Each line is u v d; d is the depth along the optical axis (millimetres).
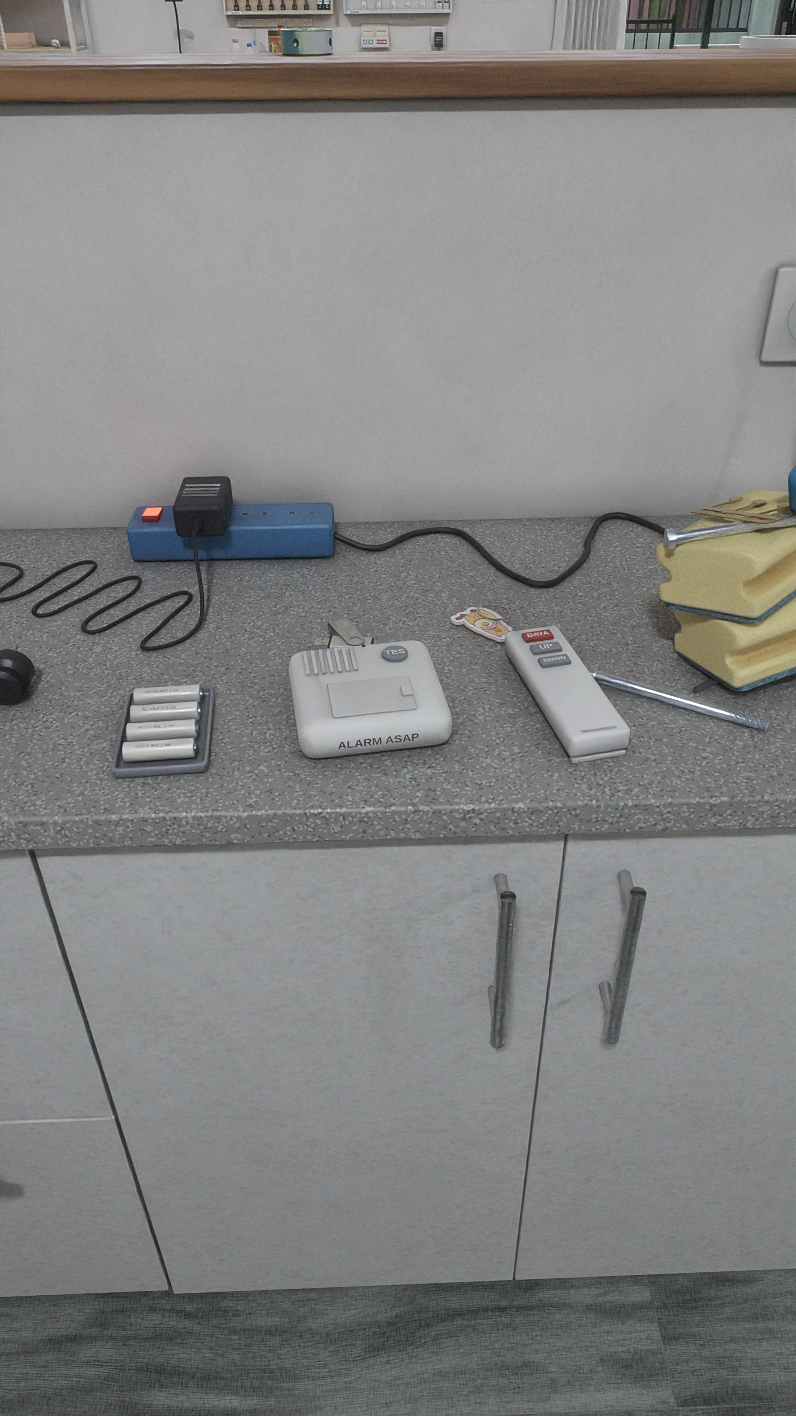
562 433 988
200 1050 852
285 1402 1090
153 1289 1105
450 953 790
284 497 1017
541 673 764
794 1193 1031
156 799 683
